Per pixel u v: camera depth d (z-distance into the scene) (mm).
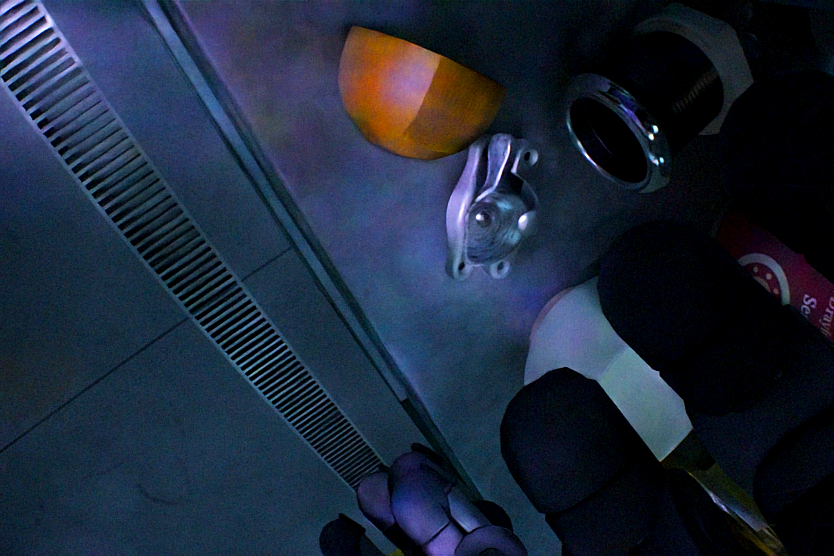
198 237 1219
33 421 1217
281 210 747
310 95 199
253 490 1630
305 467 1682
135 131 1059
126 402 1312
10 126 943
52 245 1077
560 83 245
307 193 215
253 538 1726
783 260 306
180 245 1223
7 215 1008
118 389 1288
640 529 88
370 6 193
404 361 278
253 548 1748
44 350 1161
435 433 319
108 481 1386
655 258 89
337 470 1751
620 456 92
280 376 1493
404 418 1777
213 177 1175
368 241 238
